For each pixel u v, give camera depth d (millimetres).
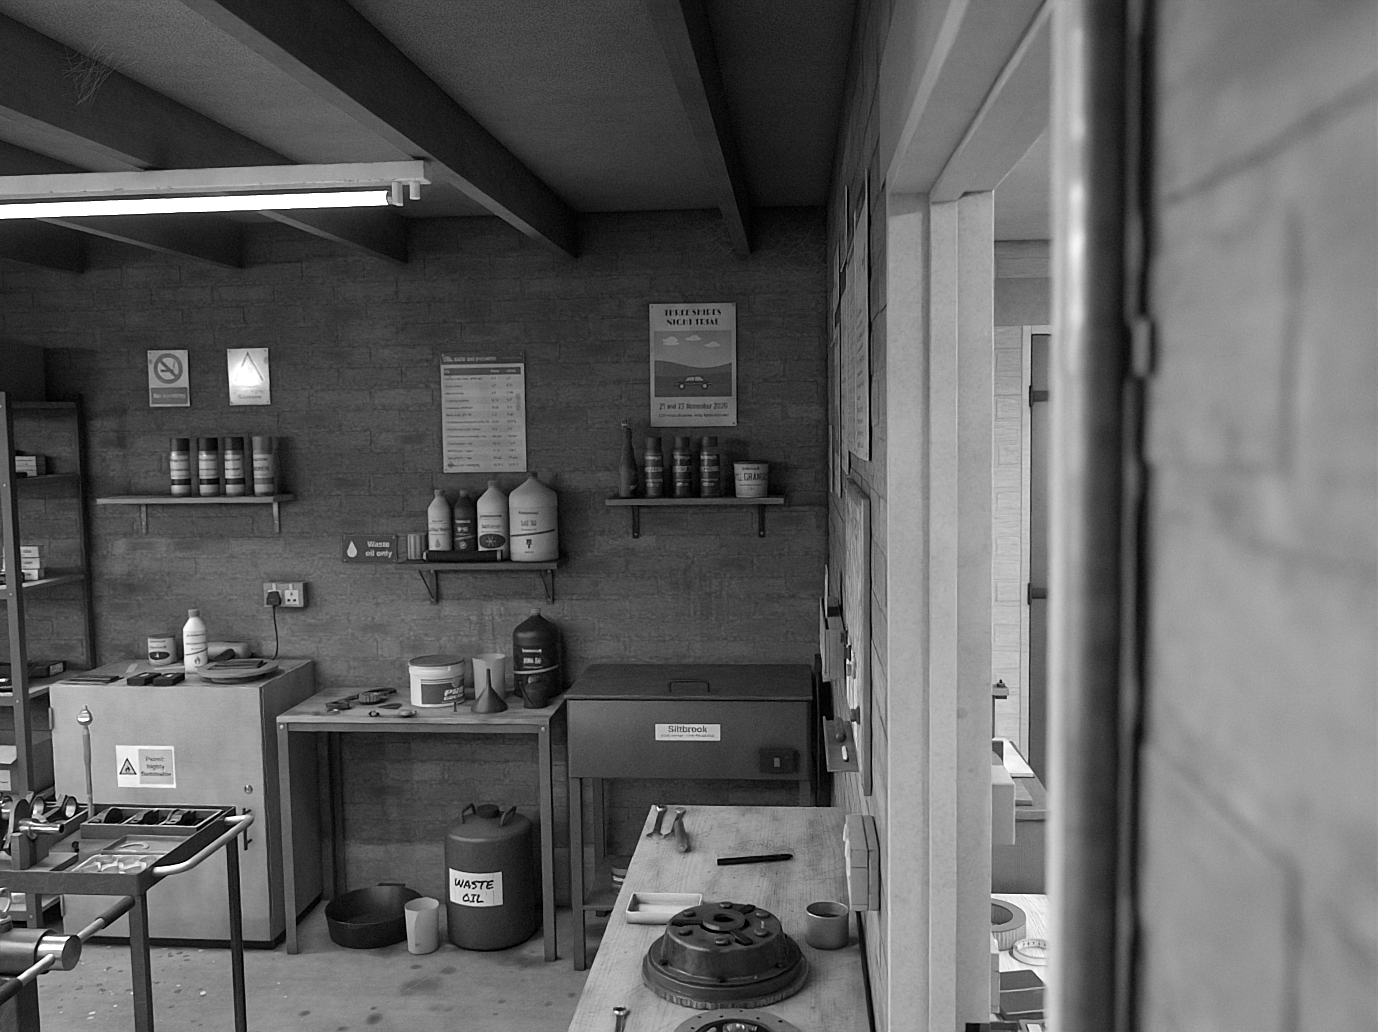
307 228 3413
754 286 4130
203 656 4161
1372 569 232
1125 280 377
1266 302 280
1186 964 341
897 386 1408
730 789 4272
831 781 4093
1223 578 310
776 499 4018
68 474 4373
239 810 3960
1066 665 392
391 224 4058
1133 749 395
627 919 2130
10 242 3927
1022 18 777
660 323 4161
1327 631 249
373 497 4304
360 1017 3556
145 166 2560
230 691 3931
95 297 4338
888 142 1385
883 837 1590
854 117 2165
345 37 2026
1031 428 3912
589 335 4193
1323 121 252
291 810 4155
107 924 2163
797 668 4100
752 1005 1815
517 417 4230
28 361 4186
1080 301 378
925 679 1432
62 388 4374
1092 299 377
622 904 2217
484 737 4335
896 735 1440
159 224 3714
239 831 2794
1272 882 278
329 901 4427
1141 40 377
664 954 1912
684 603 4236
